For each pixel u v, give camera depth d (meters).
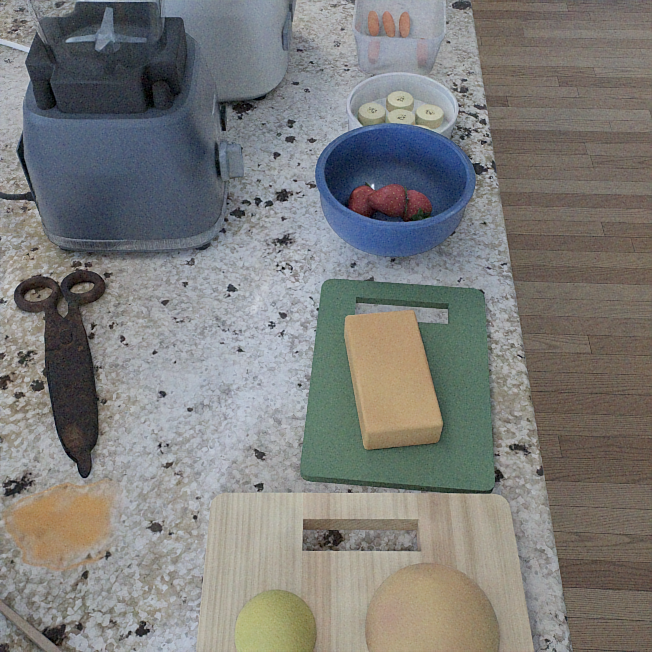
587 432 1.754
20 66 1.022
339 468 0.652
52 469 0.660
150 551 0.616
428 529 0.608
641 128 2.431
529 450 0.674
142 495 0.646
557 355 1.886
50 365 0.713
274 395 0.708
